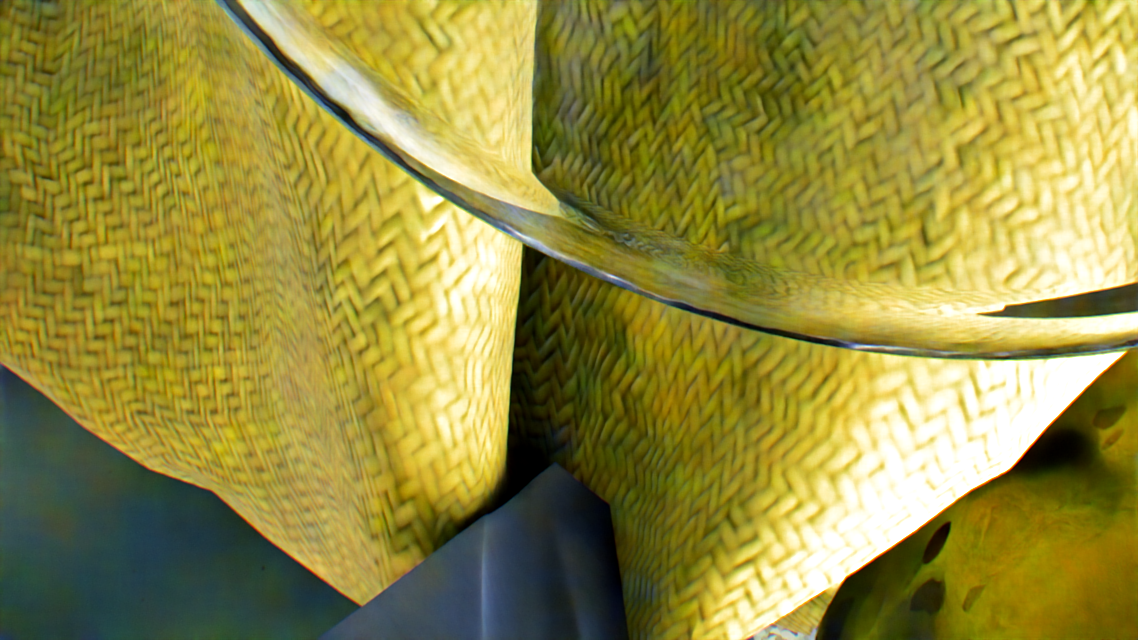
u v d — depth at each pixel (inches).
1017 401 6.15
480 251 6.15
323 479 6.86
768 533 5.99
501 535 6.09
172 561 10.97
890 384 6.04
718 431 6.16
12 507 11.47
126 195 7.68
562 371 6.74
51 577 11.10
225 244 7.26
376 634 5.38
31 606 11.07
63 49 7.97
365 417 6.19
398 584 5.56
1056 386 6.20
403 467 6.15
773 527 5.99
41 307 7.80
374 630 5.38
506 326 6.32
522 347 6.88
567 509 6.30
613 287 6.61
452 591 5.69
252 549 10.98
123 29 7.78
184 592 10.89
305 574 10.96
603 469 6.52
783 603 6.01
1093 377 6.33
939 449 6.06
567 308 6.75
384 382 6.14
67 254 7.78
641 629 6.09
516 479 6.73
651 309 6.47
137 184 7.65
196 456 7.50
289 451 7.06
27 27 8.08
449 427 6.13
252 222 7.05
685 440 6.23
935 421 6.06
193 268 7.42
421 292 6.09
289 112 6.22
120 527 11.10
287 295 6.79
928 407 6.05
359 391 6.20
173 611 10.85
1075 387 6.28
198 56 7.35
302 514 7.10
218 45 7.13
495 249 6.20
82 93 7.87
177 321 7.48
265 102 6.32
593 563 6.21
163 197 7.55
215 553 10.97
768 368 6.15
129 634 10.83
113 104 7.78
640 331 6.48
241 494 7.36
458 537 5.86
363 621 5.38
